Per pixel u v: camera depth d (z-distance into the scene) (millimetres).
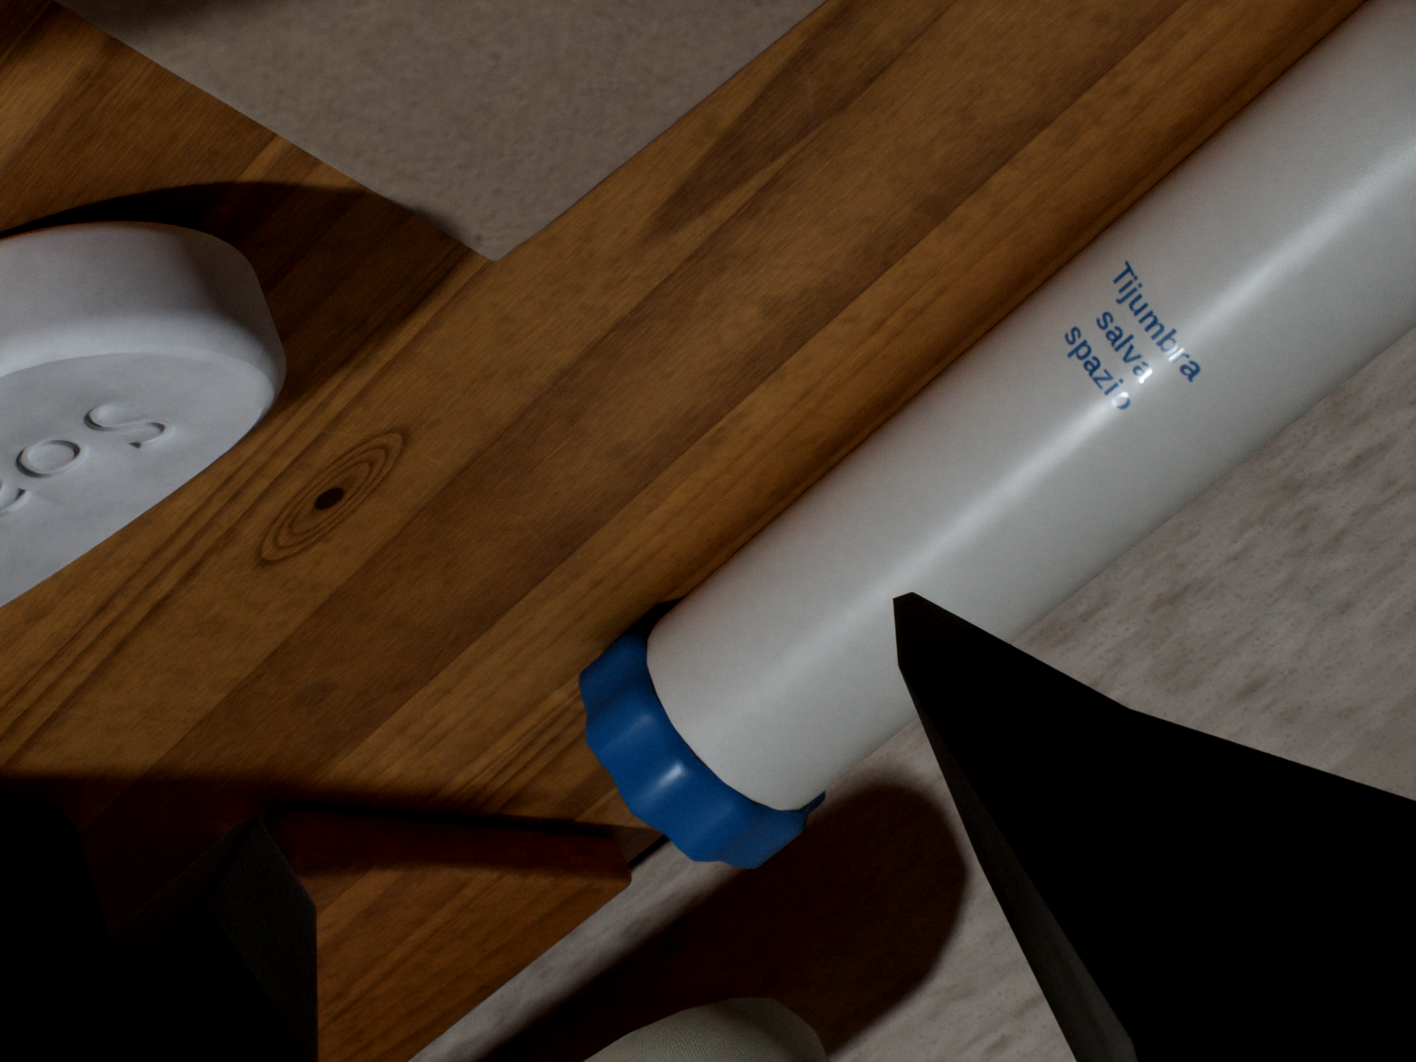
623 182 411
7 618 447
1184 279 448
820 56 404
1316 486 552
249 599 474
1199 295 446
